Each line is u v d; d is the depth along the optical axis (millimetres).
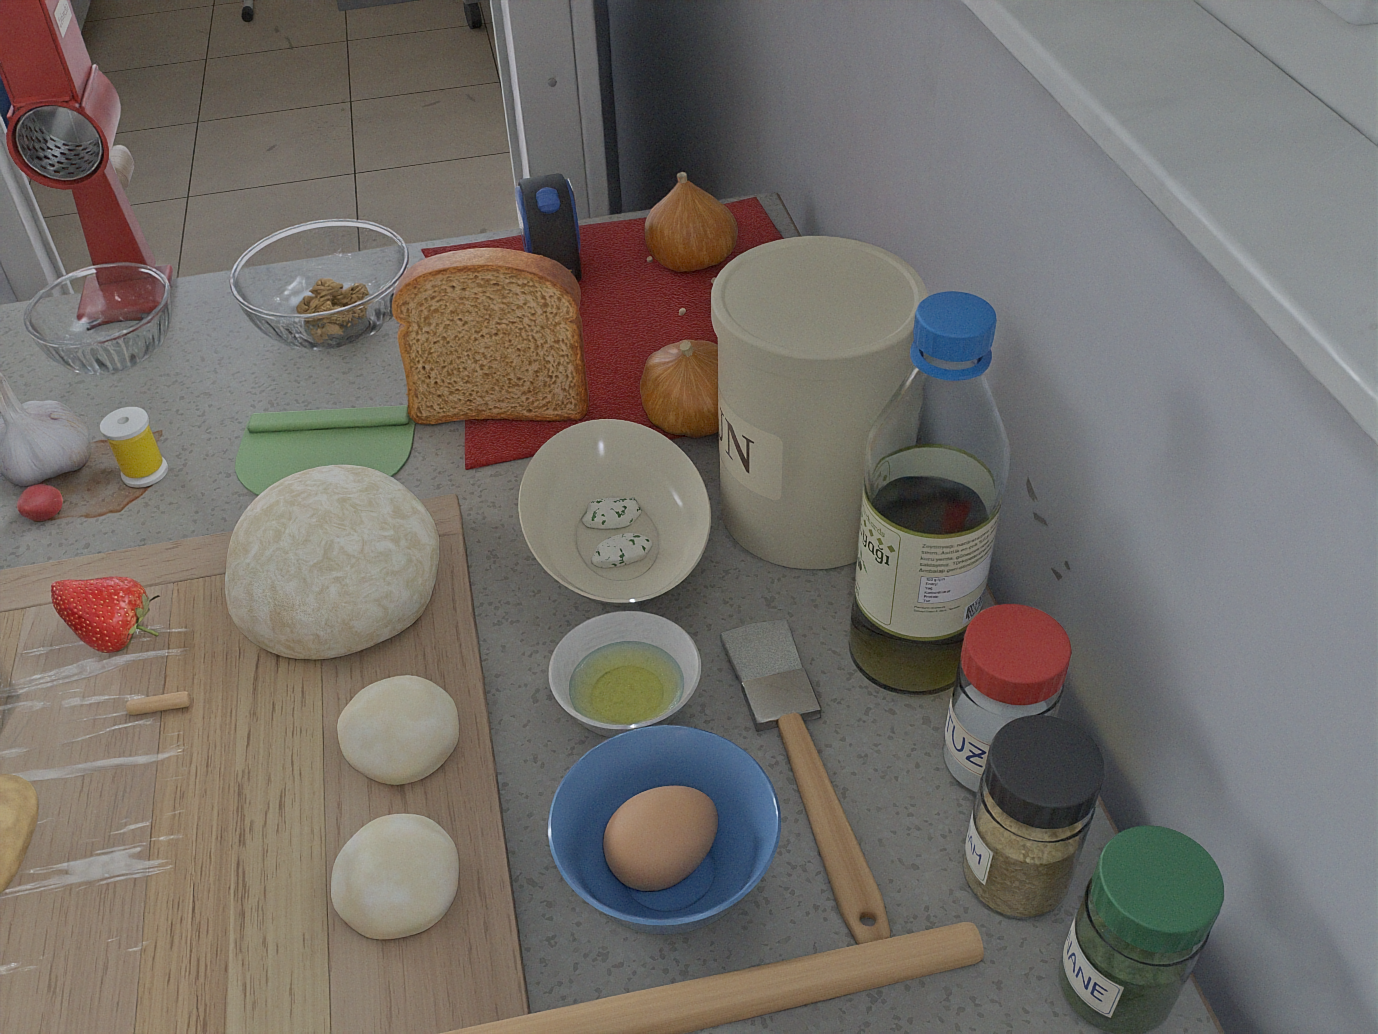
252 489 786
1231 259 384
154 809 603
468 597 694
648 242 928
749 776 577
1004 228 663
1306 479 448
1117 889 478
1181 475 532
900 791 618
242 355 890
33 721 642
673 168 1611
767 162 1132
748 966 557
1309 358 355
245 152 2677
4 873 558
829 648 684
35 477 781
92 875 578
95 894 571
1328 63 443
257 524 650
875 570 610
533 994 550
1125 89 456
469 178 2564
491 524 760
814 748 629
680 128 1516
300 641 640
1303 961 500
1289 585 469
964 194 707
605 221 1000
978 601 623
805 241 694
